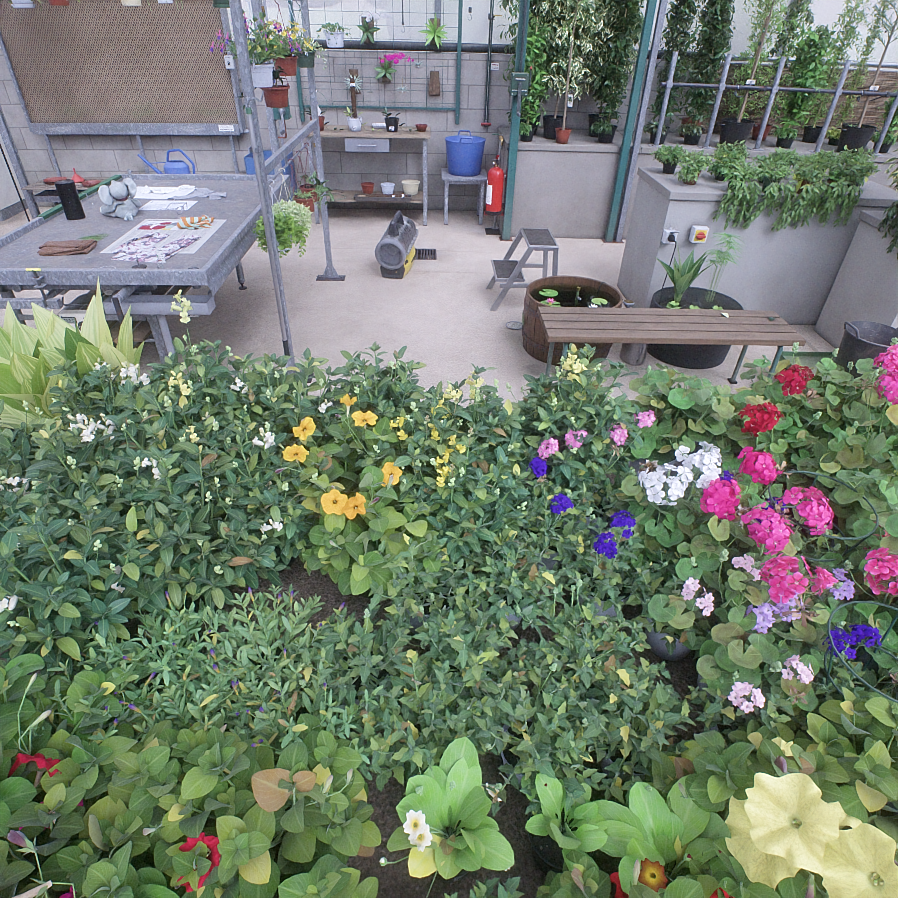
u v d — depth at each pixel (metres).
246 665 0.975
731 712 0.957
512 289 4.425
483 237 5.427
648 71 4.577
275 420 1.372
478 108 5.558
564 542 1.261
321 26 4.856
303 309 4.051
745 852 0.757
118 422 1.159
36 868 0.735
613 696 0.952
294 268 4.681
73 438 1.169
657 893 0.689
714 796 0.749
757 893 0.715
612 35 4.838
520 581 1.115
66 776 0.819
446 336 3.764
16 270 2.534
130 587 1.071
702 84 4.757
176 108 5.411
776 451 1.380
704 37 4.799
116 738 0.874
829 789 0.801
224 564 1.108
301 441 1.331
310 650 1.067
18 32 5.010
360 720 0.970
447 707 1.087
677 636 1.091
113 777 0.760
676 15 4.654
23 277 2.553
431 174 5.914
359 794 0.869
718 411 1.395
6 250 2.833
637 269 4.083
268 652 0.974
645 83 4.638
